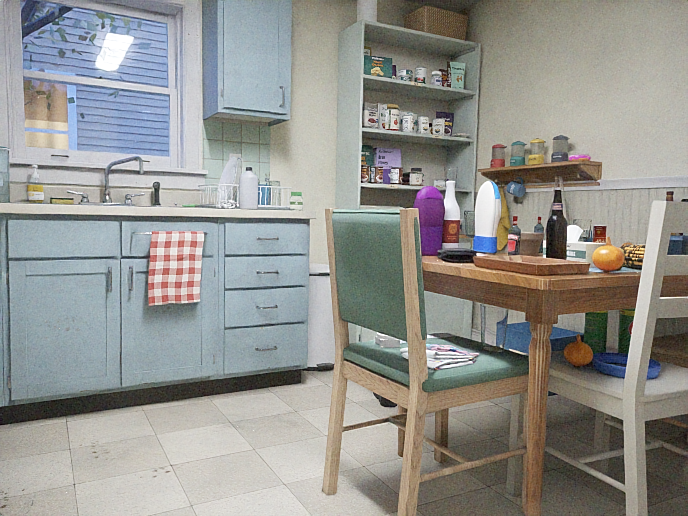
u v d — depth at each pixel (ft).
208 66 9.857
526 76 10.954
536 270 4.859
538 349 4.950
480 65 12.076
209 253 8.560
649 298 4.609
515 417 5.993
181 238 8.137
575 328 10.047
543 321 4.887
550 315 4.922
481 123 12.070
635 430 4.748
